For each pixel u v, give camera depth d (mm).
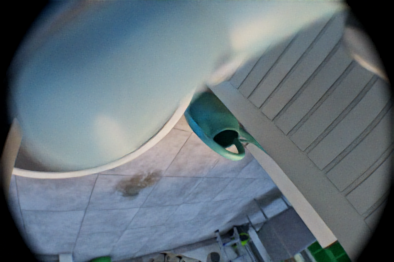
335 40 263
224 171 1261
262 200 2330
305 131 287
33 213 769
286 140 313
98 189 847
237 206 2024
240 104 407
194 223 1820
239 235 2690
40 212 785
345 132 240
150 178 956
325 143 260
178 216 1504
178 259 172
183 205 1383
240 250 2529
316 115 277
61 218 886
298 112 301
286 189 753
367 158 213
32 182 647
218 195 1536
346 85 246
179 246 2292
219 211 1875
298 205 702
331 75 265
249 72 399
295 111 305
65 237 1039
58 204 801
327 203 246
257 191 1937
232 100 427
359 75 232
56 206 805
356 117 231
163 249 2095
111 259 1664
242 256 2403
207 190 1368
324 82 273
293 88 314
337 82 259
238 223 2746
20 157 294
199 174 1144
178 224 1647
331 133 256
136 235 1445
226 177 1345
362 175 216
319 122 272
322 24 282
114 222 1141
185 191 1230
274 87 344
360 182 217
